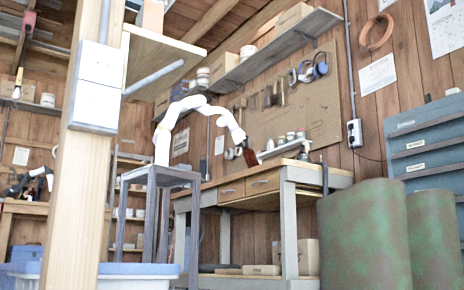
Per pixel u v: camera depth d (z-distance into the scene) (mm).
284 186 2367
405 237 511
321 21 2991
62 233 739
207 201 3097
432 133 1731
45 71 5355
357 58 2808
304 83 3202
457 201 1561
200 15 4089
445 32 2279
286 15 3172
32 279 977
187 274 3165
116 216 4942
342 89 2881
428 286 553
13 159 4794
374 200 510
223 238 3716
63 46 5056
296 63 3329
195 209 2651
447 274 550
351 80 2799
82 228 760
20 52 4473
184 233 3514
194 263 2559
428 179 1712
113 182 5024
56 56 4916
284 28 3163
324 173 2475
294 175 2379
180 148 5049
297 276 2265
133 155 5592
